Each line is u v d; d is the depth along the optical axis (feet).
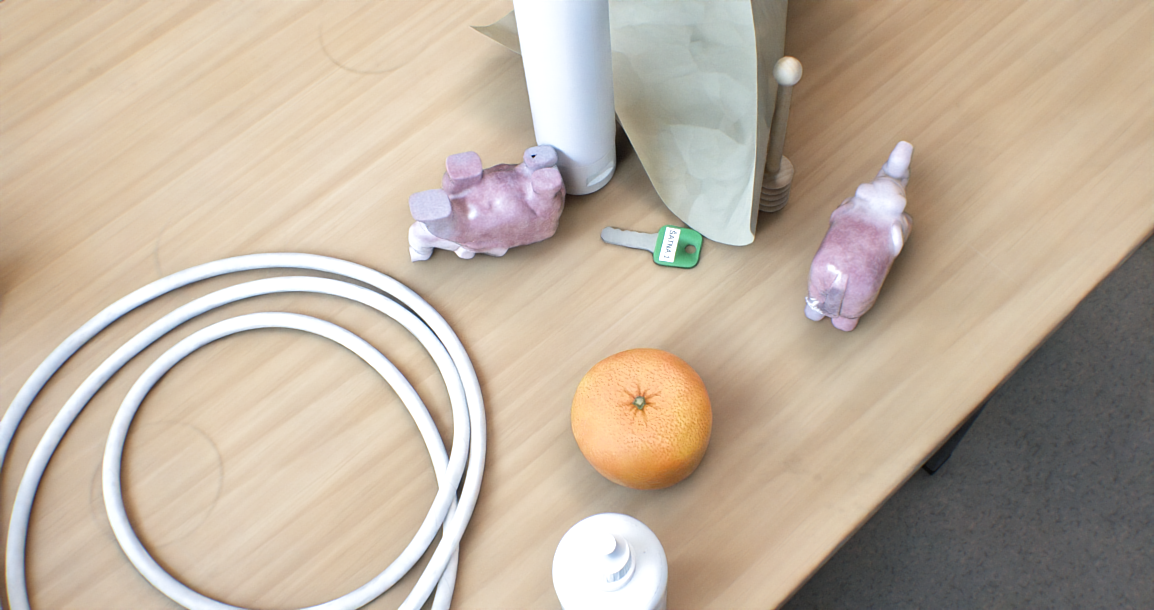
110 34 2.156
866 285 1.673
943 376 1.761
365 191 1.969
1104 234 1.855
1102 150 1.925
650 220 1.913
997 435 4.254
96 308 1.896
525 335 1.831
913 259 1.853
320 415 1.789
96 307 1.897
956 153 1.938
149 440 1.786
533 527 1.691
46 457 1.764
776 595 1.628
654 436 1.584
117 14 2.177
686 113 1.997
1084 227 1.862
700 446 1.613
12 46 2.156
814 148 1.958
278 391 1.811
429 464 1.744
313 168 1.996
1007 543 4.075
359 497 1.727
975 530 4.102
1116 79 1.987
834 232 1.709
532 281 1.874
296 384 1.815
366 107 2.048
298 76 2.087
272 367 1.830
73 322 1.886
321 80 2.080
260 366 1.832
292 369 1.827
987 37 2.042
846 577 4.053
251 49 2.121
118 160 2.026
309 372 1.823
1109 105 1.964
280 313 1.844
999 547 4.071
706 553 1.660
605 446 1.598
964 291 1.823
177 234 1.951
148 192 1.993
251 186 1.986
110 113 2.073
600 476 1.721
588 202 1.935
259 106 2.062
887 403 1.747
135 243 1.948
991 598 3.994
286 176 1.992
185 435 1.787
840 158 1.946
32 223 1.977
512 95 2.042
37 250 1.952
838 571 4.064
